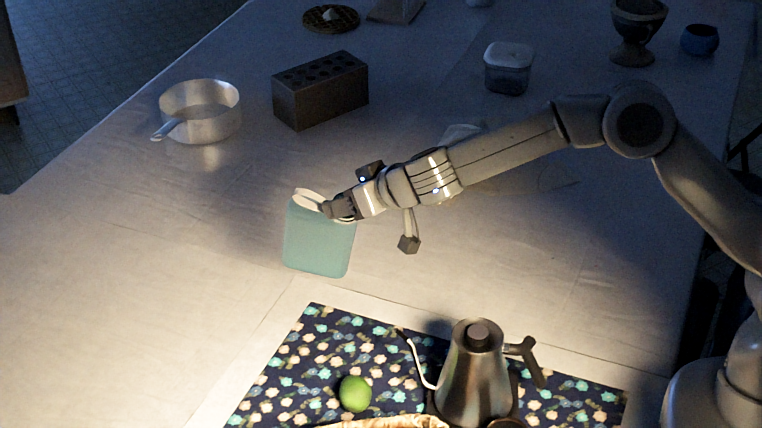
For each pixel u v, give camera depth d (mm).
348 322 1828
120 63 4199
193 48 2741
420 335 1799
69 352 1767
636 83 1233
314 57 2696
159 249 2008
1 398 1677
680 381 1371
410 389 1690
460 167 1280
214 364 1742
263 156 2291
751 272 1240
